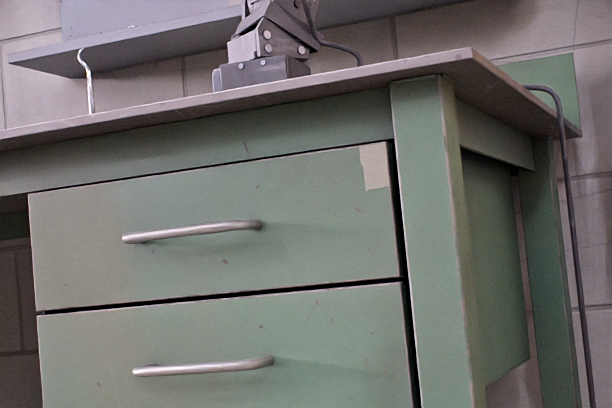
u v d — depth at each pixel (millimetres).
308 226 980
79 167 1099
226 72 1220
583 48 1616
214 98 970
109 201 1065
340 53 1770
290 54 1235
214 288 1016
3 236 1882
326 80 928
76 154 1101
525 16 1652
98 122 1019
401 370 941
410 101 939
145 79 1916
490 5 1674
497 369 1256
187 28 1681
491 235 1314
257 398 994
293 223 986
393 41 1735
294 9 1246
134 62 1889
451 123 948
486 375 1198
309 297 977
